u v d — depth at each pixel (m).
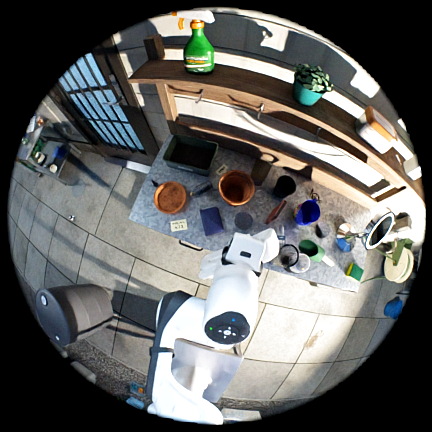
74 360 1.254
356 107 0.422
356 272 0.751
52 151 1.616
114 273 1.555
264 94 0.397
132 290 1.527
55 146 1.631
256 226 0.833
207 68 0.386
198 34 0.278
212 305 0.264
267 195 0.864
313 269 0.791
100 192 1.723
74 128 1.260
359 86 0.334
